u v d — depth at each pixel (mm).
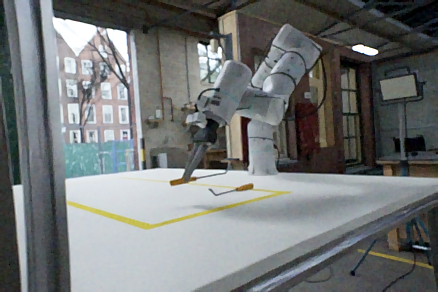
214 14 6581
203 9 6395
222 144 6454
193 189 1244
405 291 2104
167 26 5930
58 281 290
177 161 5472
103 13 5174
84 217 856
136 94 5591
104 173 12931
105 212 903
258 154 1580
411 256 2662
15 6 276
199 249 534
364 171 6035
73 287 420
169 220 752
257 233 604
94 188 1498
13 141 4601
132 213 864
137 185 1502
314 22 8108
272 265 488
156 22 5840
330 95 5442
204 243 564
